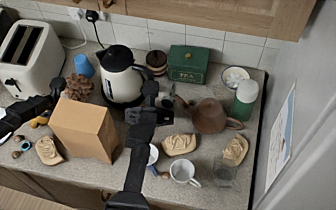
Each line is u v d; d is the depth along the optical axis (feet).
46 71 4.373
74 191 5.111
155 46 4.862
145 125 3.117
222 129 4.169
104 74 4.053
